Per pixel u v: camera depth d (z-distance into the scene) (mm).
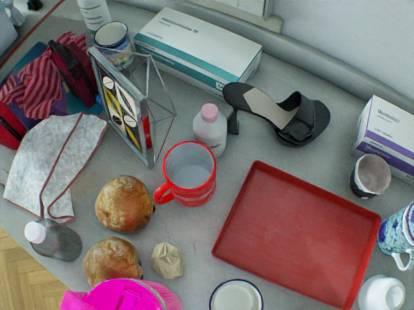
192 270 507
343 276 491
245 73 594
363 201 545
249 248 518
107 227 504
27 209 543
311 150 588
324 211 539
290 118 575
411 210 412
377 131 513
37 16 777
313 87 646
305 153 586
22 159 553
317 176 567
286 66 669
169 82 655
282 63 672
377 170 531
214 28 624
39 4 777
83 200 556
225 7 635
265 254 513
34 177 537
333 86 648
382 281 440
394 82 563
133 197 501
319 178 566
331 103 630
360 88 611
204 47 602
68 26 745
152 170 578
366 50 543
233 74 574
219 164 580
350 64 599
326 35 572
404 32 452
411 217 407
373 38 509
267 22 614
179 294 490
